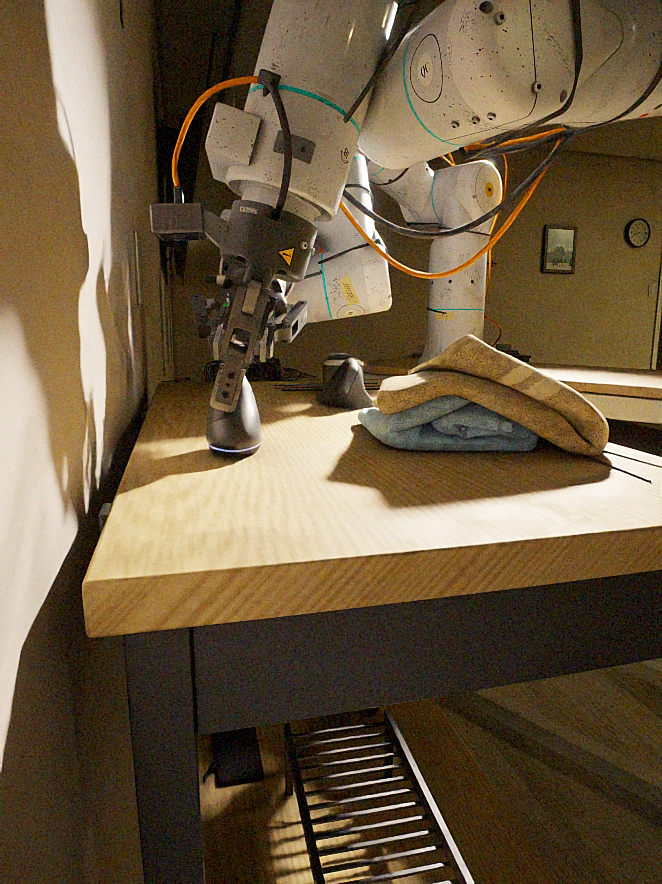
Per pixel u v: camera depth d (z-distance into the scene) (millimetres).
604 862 929
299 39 433
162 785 296
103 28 595
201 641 291
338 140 457
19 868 209
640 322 5430
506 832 714
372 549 293
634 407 866
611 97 432
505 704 1119
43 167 304
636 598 356
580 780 1105
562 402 487
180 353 4467
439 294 1252
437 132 448
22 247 258
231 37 2712
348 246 842
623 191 5131
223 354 456
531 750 1187
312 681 311
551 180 4943
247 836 708
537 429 487
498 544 303
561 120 437
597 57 391
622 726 1256
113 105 675
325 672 311
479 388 486
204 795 772
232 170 463
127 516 341
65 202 362
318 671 310
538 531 319
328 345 4740
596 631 353
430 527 325
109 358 555
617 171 5080
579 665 354
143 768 292
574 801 1055
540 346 5217
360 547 296
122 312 697
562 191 4987
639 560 327
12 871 201
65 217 361
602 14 384
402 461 482
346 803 660
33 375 269
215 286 4437
